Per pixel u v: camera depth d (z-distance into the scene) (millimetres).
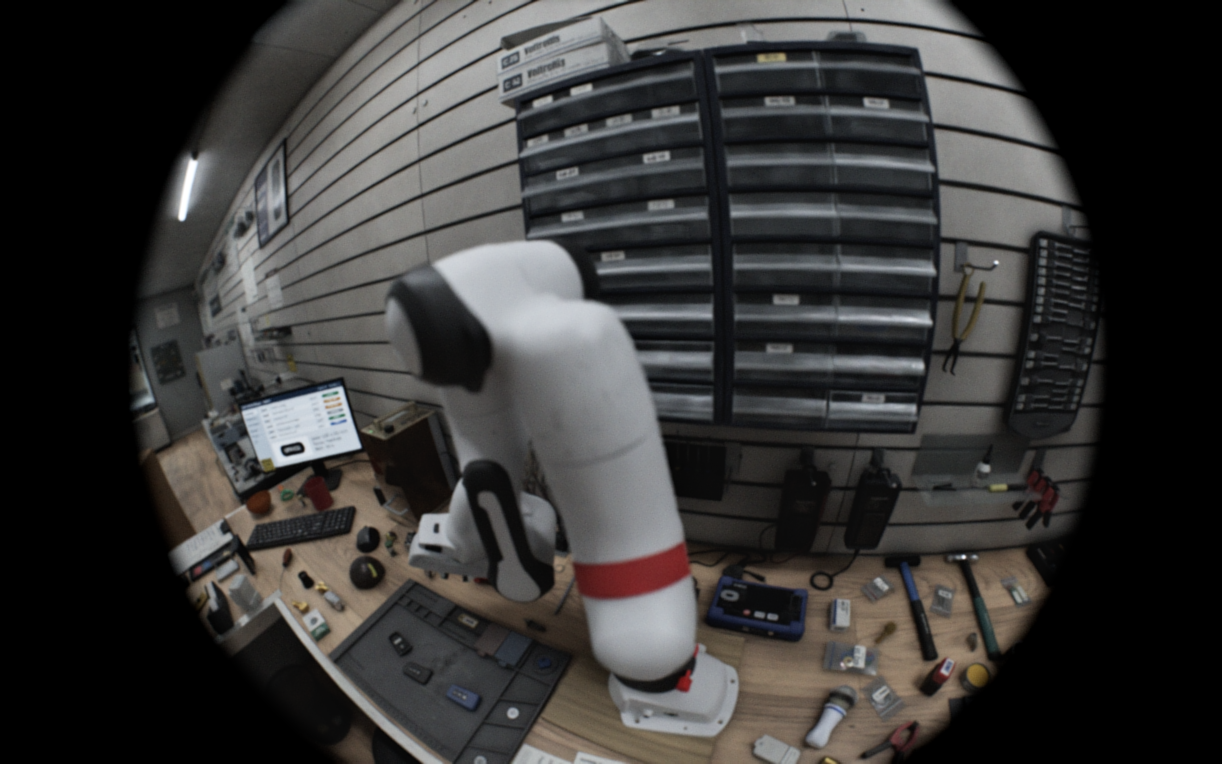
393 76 699
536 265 299
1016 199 334
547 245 328
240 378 2025
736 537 754
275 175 1082
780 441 648
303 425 1006
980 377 453
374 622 549
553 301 289
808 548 617
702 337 494
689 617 270
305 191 1004
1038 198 314
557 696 441
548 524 520
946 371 449
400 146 761
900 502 581
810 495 585
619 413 254
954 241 418
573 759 334
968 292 428
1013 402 411
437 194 761
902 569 564
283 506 906
